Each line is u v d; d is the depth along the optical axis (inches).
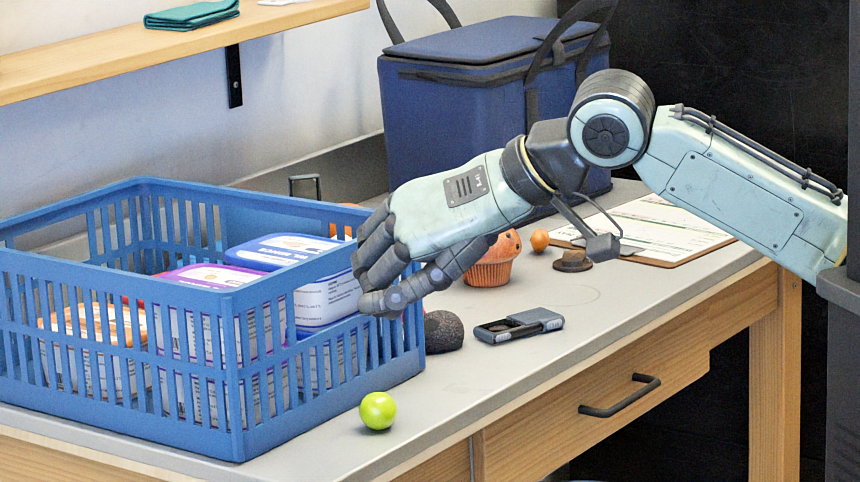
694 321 94.56
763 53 112.14
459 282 93.66
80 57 85.57
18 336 78.89
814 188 65.45
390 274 67.98
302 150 105.46
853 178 57.39
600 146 64.91
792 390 105.70
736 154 65.28
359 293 79.86
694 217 101.88
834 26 109.06
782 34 111.11
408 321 80.65
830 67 109.85
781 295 103.44
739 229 65.75
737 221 65.63
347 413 77.73
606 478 126.53
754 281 101.01
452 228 66.98
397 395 79.42
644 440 123.98
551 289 91.94
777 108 112.49
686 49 115.08
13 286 78.29
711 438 120.97
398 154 102.83
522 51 100.22
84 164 92.40
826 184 65.90
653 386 88.84
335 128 107.53
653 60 116.61
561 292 91.43
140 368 74.98
